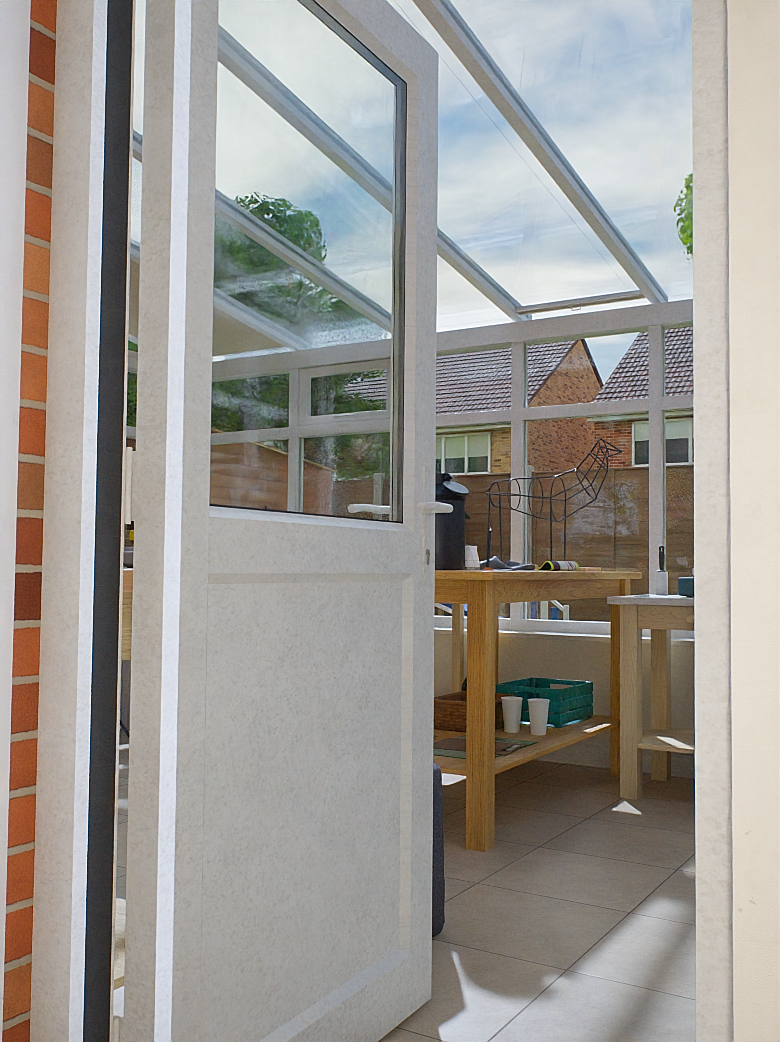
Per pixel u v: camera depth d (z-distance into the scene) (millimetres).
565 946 2401
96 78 1372
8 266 1335
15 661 1334
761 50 710
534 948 2386
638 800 3934
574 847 3259
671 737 4112
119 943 1864
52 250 1392
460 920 2572
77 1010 1318
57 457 1367
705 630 902
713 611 899
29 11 1370
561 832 3443
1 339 1323
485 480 10606
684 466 9496
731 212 716
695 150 927
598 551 9919
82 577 1337
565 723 4179
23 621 1346
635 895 2783
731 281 714
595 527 9947
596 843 3309
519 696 4485
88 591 1345
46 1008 1329
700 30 929
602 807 3812
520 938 2450
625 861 3107
